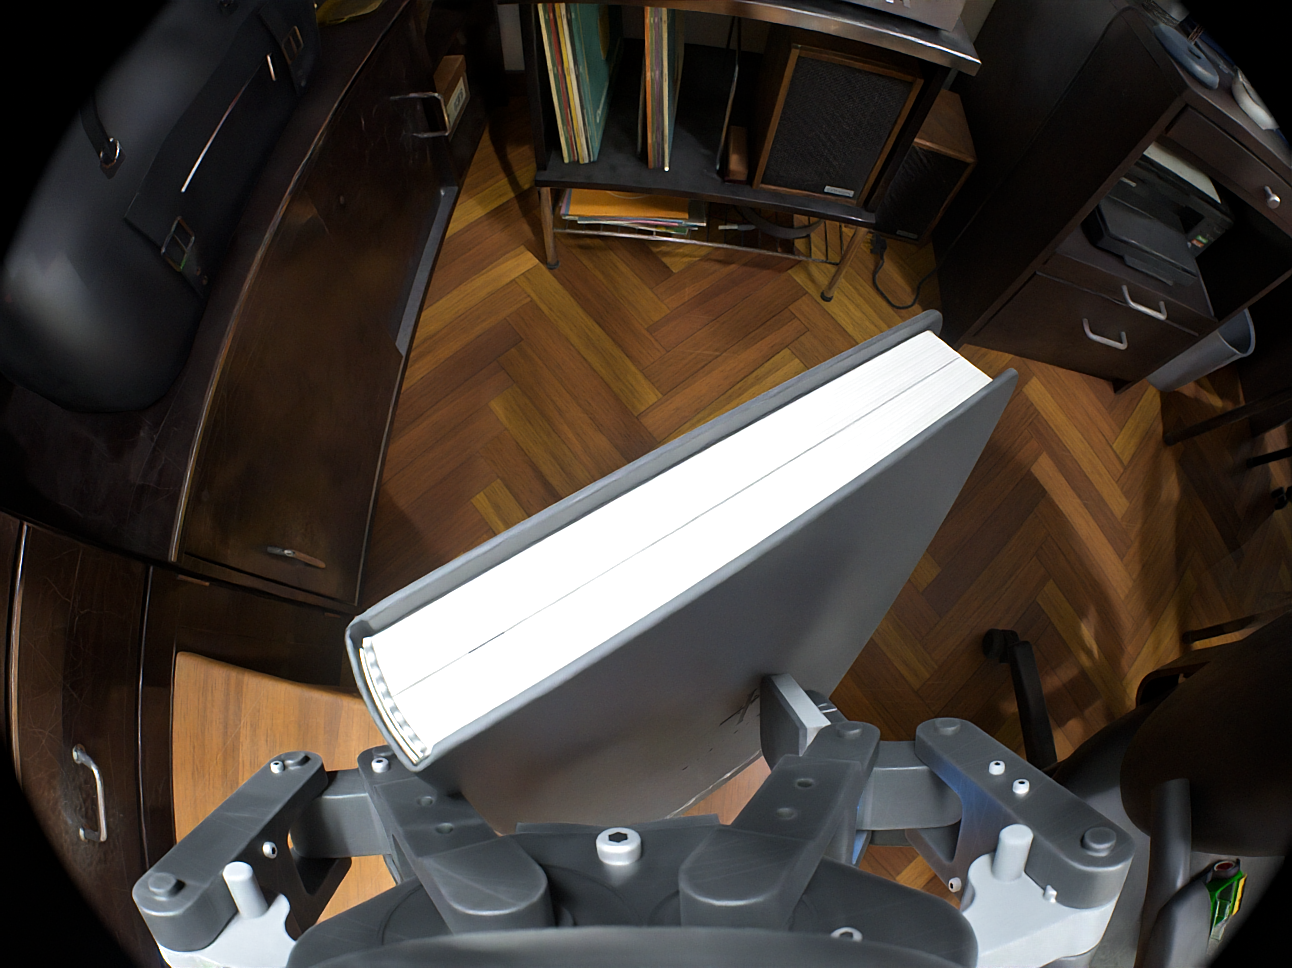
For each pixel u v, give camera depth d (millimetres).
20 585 224
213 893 56
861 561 136
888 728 903
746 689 151
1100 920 56
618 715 103
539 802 113
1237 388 1165
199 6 276
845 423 115
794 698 137
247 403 491
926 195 989
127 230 282
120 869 278
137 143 268
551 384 995
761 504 103
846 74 613
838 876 70
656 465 105
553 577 94
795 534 97
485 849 66
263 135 422
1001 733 911
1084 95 580
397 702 80
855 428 115
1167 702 401
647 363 1017
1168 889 231
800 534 98
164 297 338
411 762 74
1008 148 809
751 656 131
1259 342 1077
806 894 67
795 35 593
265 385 519
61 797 233
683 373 1017
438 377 984
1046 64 652
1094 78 548
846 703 908
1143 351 918
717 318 1048
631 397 1000
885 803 106
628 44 921
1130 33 445
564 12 565
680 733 141
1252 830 199
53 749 237
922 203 1012
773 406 116
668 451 104
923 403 120
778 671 160
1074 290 810
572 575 94
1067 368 1093
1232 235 689
